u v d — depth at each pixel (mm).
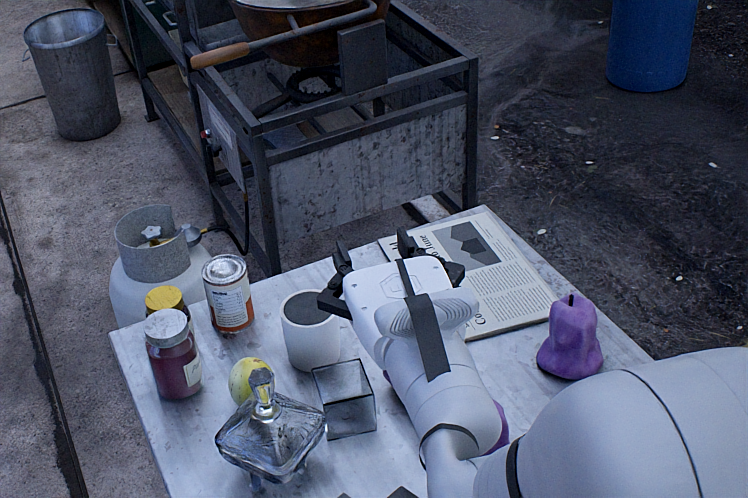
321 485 1320
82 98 3659
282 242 2562
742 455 390
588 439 405
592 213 2953
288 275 1698
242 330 1596
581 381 437
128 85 4126
